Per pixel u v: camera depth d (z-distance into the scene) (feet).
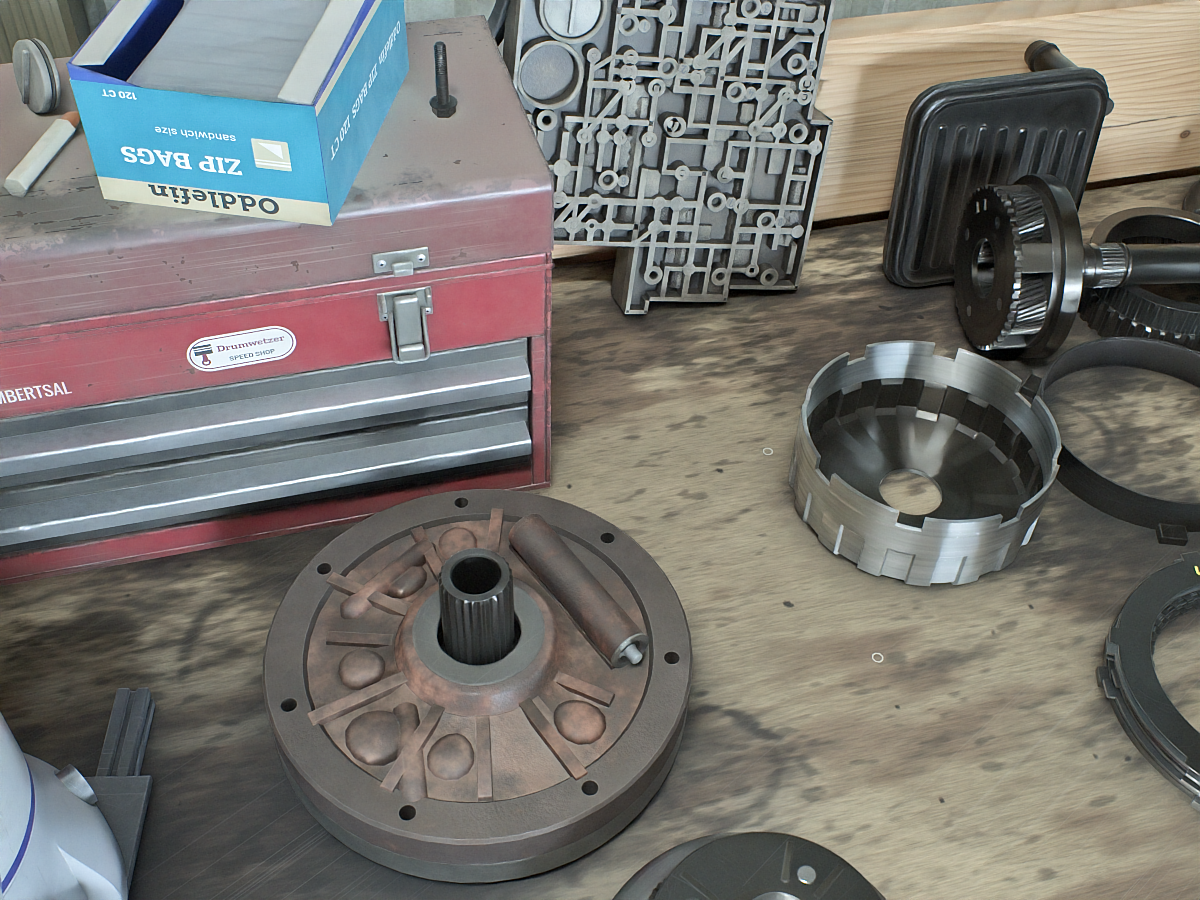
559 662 2.619
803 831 2.622
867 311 3.744
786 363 3.580
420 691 2.550
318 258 2.570
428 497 2.915
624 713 2.564
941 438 3.385
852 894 2.179
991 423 3.345
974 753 2.759
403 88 2.795
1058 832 2.640
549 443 3.124
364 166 2.592
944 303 3.781
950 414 3.419
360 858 2.550
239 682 2.817
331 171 2.410
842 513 3.000
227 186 2.425
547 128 3.302
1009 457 3.318
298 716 2.519
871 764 2.732
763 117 3.444
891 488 3.274
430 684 2.524
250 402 2.773
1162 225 3.842
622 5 3.220
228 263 2.522
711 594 3.025
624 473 3.277
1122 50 3.833
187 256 2.486
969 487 3.269
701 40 3.294
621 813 2.497
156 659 2.850
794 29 3.377
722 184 3.554
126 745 2.627
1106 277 3.493
